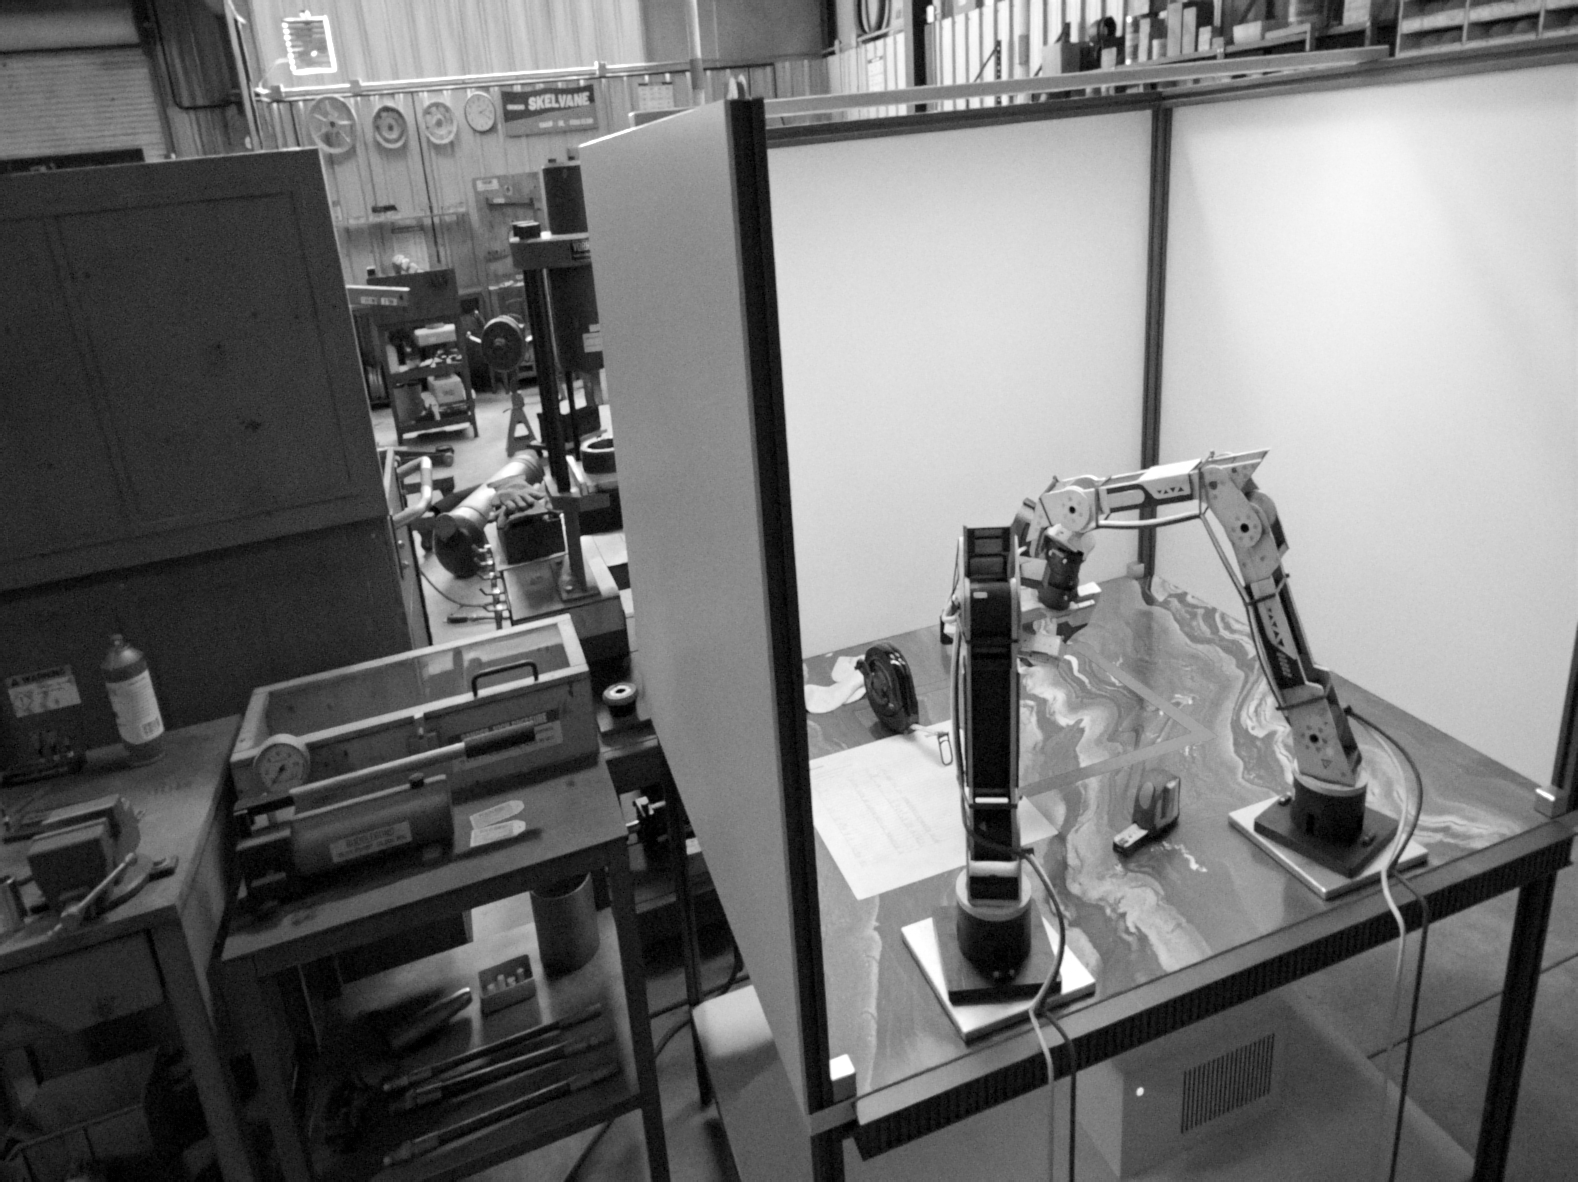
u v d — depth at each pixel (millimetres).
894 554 2093
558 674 1829
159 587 1901
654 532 1514
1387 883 1334
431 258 10083
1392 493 1658
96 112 8786
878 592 2103
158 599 1904
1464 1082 2107
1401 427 1623
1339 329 1710
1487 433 1485
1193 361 2070
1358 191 1634
